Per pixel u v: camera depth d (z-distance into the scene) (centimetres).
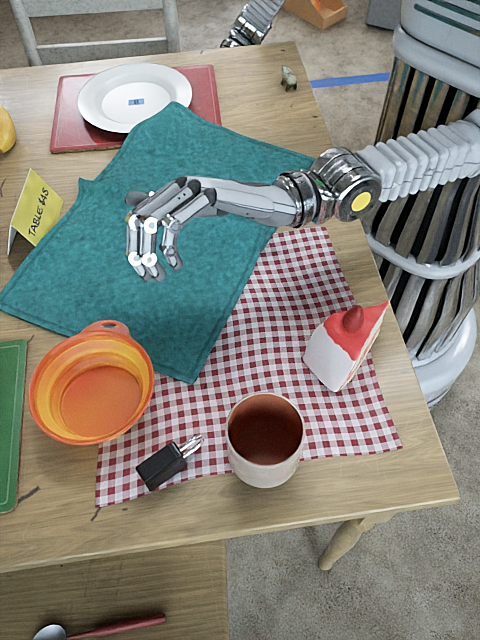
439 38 69.9
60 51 125.8
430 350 117.0
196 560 80.7
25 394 63.5
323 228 77.0
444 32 68.7
